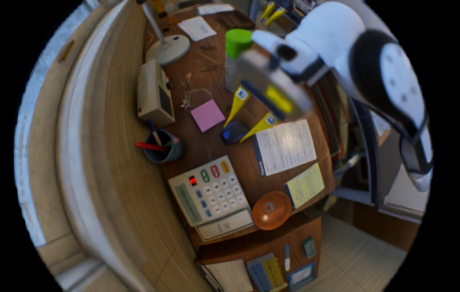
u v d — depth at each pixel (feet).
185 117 1.202
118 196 0.562
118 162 0.653
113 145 0.636
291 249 0.953
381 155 0.912
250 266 0.949
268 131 1.190
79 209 0.256
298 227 0.994
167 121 1.118
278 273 0.940
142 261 0.451
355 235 1.178
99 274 0.167
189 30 1.246
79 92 0.274
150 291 0.270
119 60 0.718
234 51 0.643
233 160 1.185
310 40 0.314
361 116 1.036
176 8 1.377
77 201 0.257
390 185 0.888
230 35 0.556
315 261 0.938
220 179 1.062
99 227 0.258
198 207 1.017
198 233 1.063
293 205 1.146
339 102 3.668
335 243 1.381
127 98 0.878
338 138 3.601
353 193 1.590
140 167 0.898
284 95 0.342
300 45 0.358
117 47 0.643
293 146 1.183
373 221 2.117
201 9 1.268
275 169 1.176
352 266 0.675
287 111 0.382
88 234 0.257
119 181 0.614
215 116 1.167
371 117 0.911
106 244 0.252
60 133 0.269
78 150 0.266
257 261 0.951
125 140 0.782
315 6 1.066
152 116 0.910
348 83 0.311
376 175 0.930
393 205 0.564
